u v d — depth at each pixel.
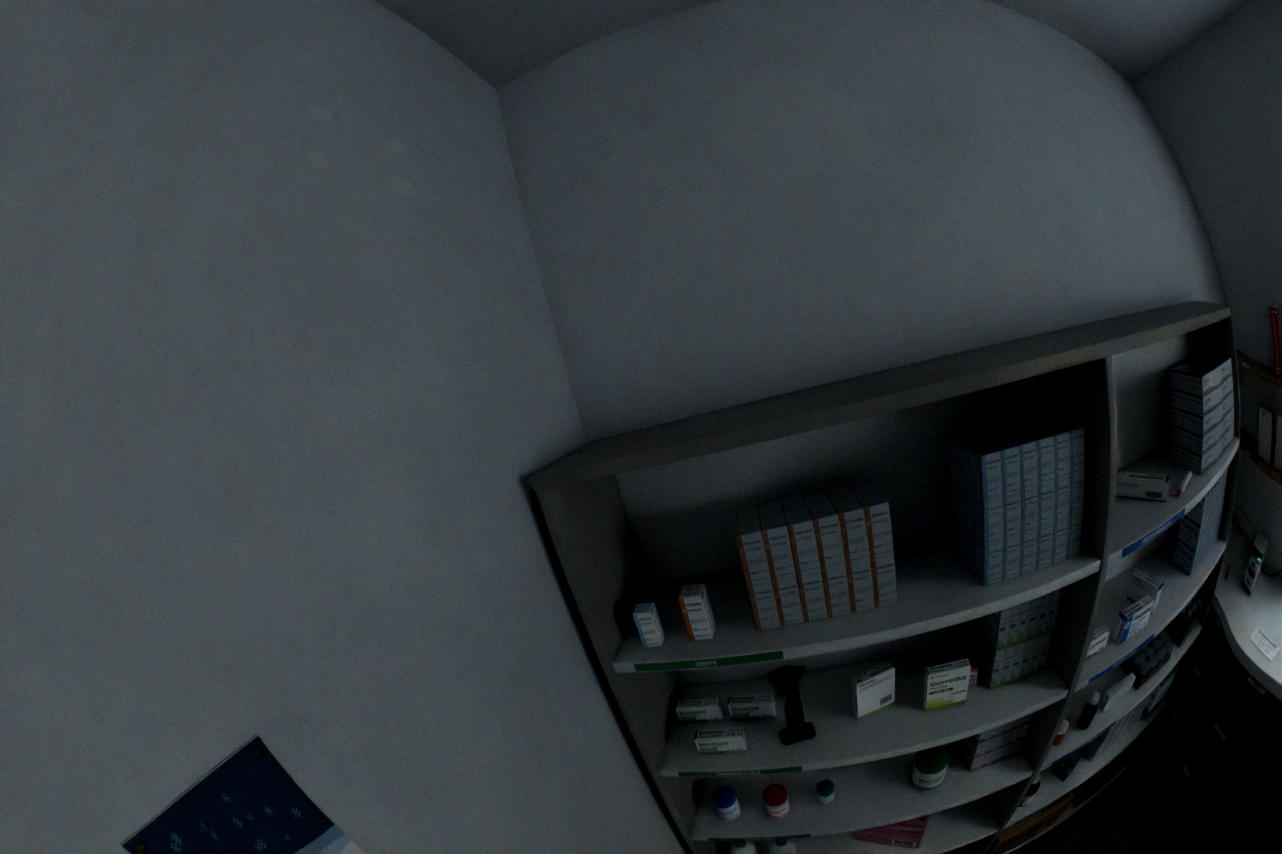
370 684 0.292
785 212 0.688
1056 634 0.521
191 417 0.194
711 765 0.654
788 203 0.683
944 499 0.697
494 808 0.356
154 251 0.144
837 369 0.725
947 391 0.428
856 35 0.554
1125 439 0.551
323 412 0.322
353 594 0.309
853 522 0.552
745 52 0.625
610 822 0.546
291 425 0.287
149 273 0.143
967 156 0.566
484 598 0.474
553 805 0.446
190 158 0.152
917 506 0.713
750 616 0.662
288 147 0.275
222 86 0.146
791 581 0.587
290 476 0.278
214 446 0.213
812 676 0.814
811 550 0.572
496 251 0.675
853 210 0.656
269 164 0.255
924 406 0.677
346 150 0.359
